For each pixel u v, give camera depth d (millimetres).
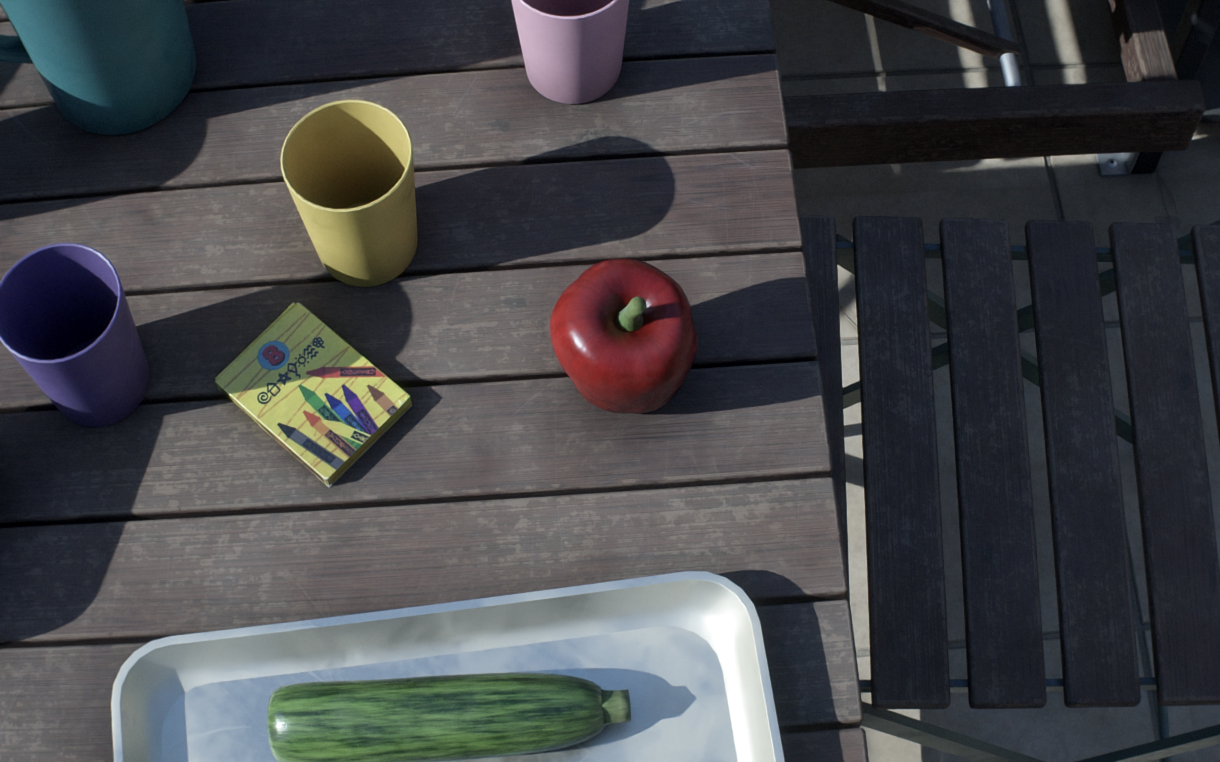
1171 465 1339
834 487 1045
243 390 1059
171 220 1125
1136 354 1381
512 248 1115
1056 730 1724
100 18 1037
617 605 1001
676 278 1105
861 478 1844
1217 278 1411
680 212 1126
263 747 974
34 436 1059
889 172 2006
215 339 1087
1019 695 1261
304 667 994
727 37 1186
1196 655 1272
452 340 1087
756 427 1061
